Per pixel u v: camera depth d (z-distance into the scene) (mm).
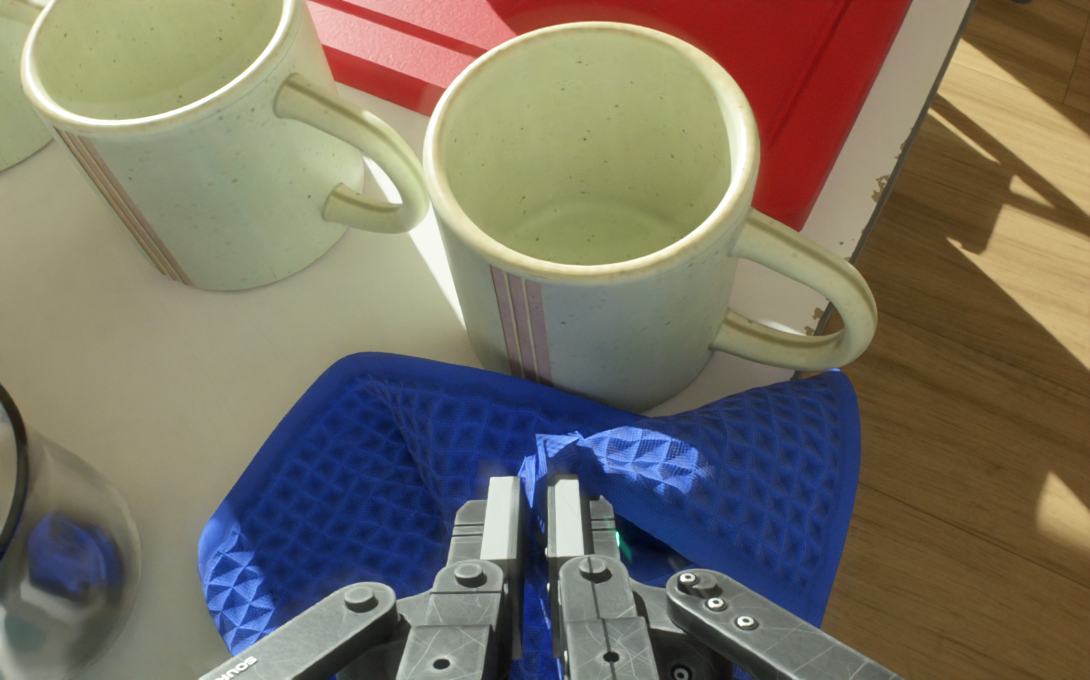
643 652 132
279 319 331
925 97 362
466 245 237
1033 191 1236
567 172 321
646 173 315
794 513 232
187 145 269
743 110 250
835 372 284
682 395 308
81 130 263
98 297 340
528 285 236
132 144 265
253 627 264
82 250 351
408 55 361
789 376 309
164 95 349
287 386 318
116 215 309
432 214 349
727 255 249
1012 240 1201
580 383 278
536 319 250
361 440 303
